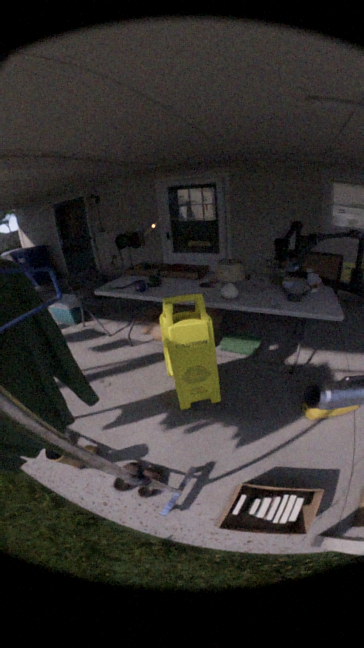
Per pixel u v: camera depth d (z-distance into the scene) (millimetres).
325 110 683
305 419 1193
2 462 330
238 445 1070
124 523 499
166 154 2202
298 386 1504
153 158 2360
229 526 476
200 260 3306
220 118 1082
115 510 590
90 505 598
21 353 463
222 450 1044
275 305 1376
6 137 751
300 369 1684
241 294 1591
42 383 528
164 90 616
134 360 1937
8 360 426
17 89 253
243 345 1908
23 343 464
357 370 1552
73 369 613
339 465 770
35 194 3513
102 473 854
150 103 774
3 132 658
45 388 539
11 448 372
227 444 1086
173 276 2000
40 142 1070
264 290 1643
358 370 1550
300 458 899
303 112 795
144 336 2309
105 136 1301
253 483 780
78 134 1124
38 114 602
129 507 625
